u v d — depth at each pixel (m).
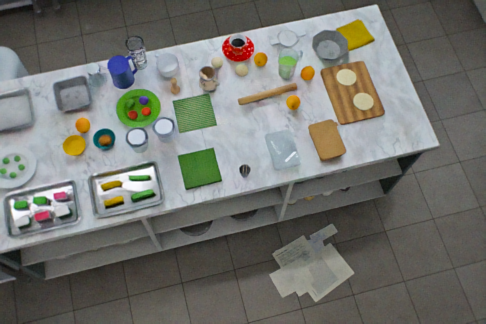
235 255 2.936
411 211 3.048
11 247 2.090
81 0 3.607
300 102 2.310
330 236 2.985
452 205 3.065
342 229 3.001
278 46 2.473
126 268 2.901
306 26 2.519
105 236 2.499
